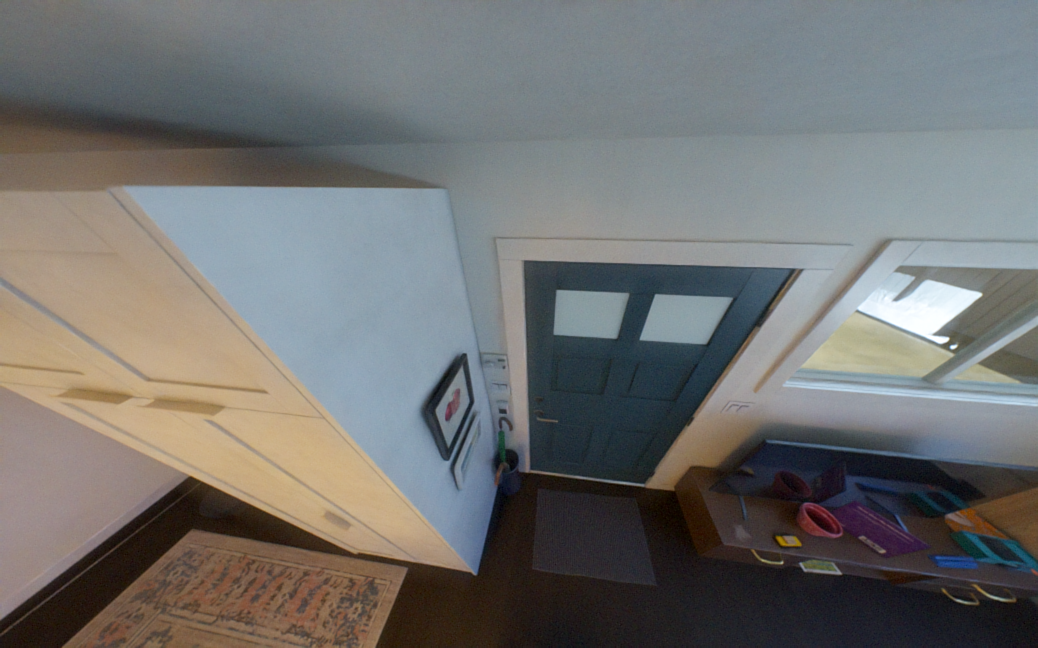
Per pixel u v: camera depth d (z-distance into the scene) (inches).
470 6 6.75
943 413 40.81
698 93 12.89
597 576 54.57
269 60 9.53
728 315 34.69
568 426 57.70
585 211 28.75
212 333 11.88
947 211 24.63
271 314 12.03
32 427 51.28
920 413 41.44
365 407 18.53
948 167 22.67
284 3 6.62
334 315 15.42
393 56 9.26
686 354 39.92
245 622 48.84
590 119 17.62
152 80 11.24
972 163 22.31
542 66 10.04
